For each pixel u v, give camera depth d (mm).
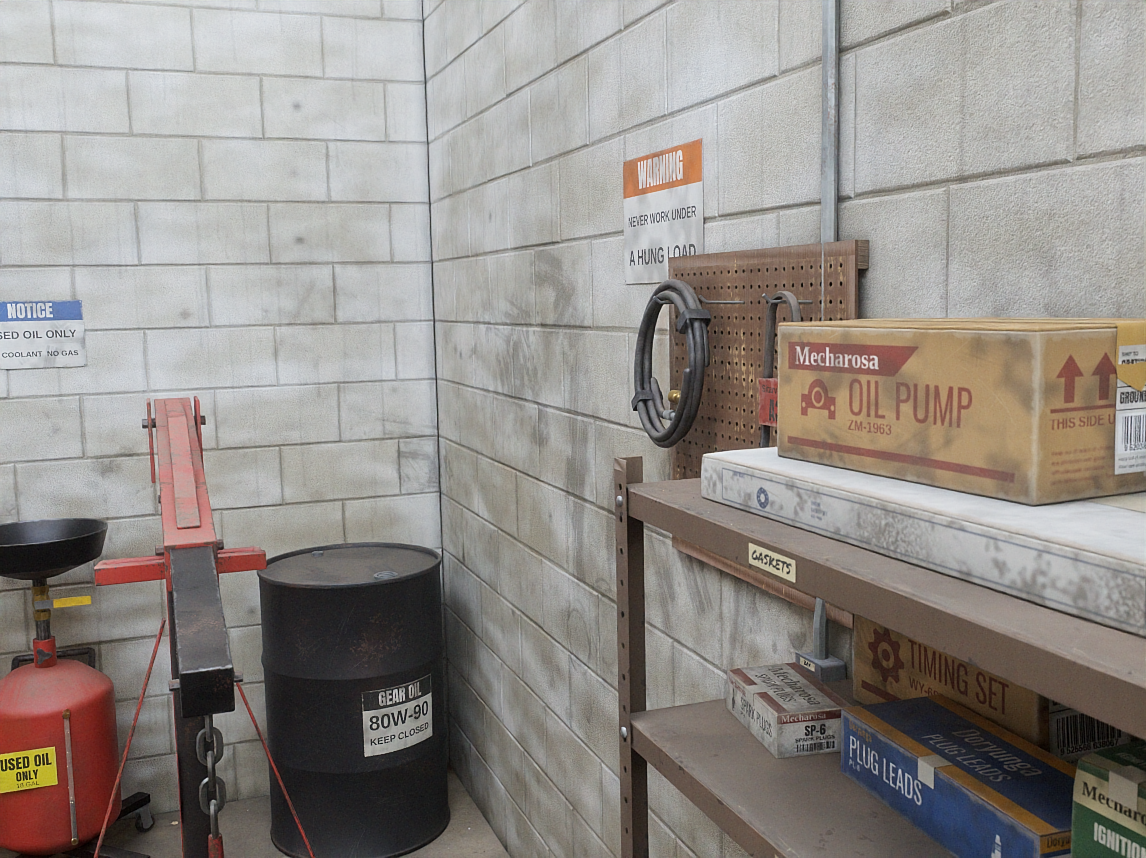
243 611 3867
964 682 1199
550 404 2875
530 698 3187
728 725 1329
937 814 1031
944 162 1415
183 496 1823
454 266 3697
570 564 2809
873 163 1551
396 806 3489
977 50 1349
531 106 2877
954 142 1395
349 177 3844
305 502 3905
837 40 1600
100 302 3617
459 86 3496
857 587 888
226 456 3796
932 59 1425
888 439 1038
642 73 2238
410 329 3968
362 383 3932
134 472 3703
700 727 1325
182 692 1316
